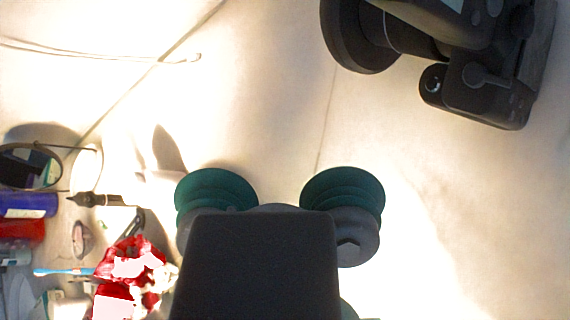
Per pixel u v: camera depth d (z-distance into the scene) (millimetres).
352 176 177
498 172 405
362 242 164
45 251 1237
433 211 449
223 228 105
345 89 538
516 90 337
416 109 471
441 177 446
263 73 637
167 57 818
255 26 657
